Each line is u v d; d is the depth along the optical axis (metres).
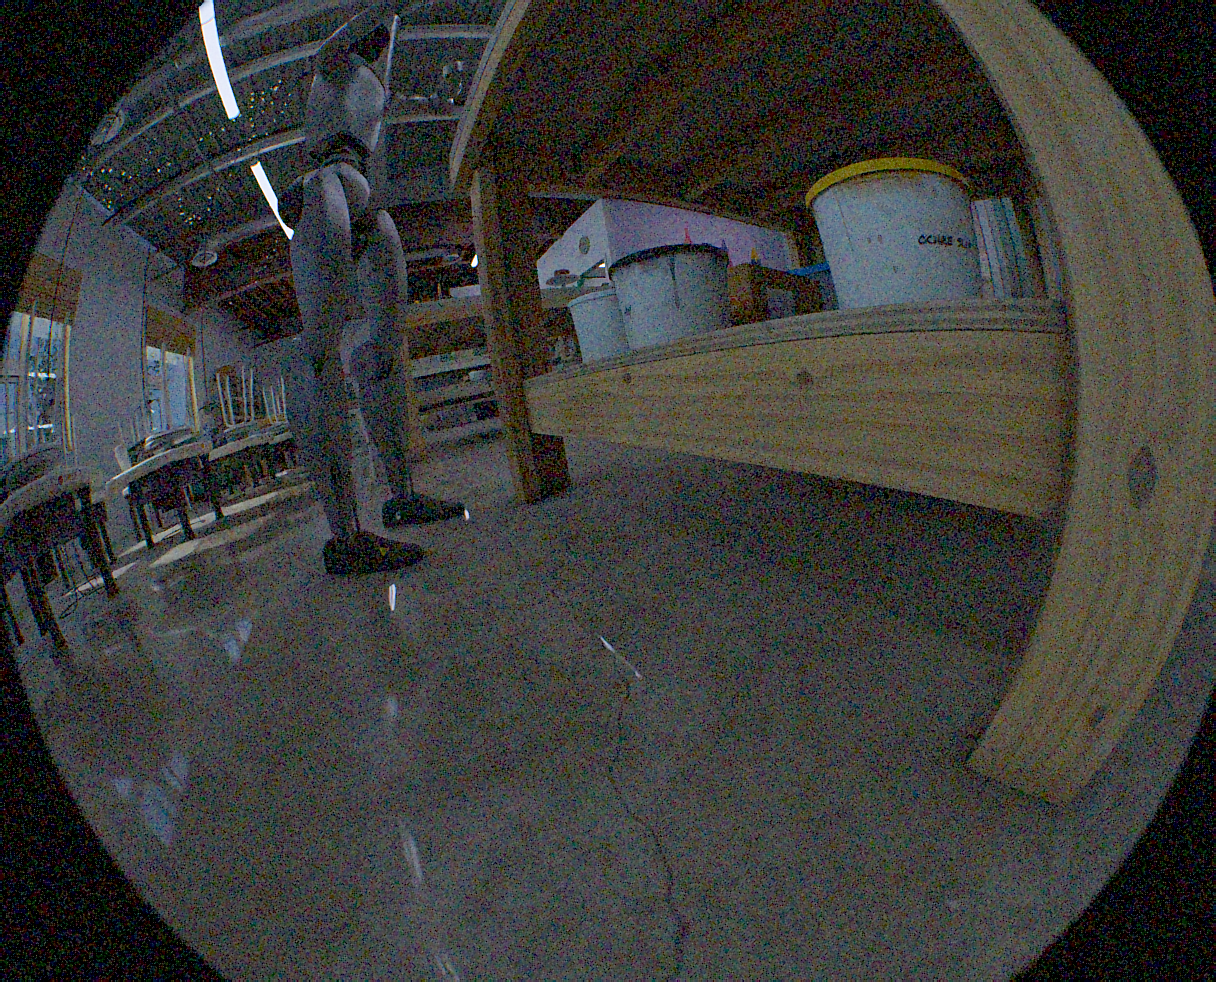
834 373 0.208
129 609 0.359
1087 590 0.070
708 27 0.323
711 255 0.434
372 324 0.655
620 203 4.970
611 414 0.465
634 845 0.144
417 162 3.661
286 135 1.868
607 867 0.132
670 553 0.482
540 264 7.223
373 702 0.259
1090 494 0.069
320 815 0.138
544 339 0.809
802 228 1.200
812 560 0.400
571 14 0.288
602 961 0.078
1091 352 0.058
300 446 0.480
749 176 0.944
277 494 1.770
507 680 0.290
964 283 0.193
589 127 0.653
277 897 0.061
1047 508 0.107
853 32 0.252
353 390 7.752
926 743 0.150
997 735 0.104
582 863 0.135
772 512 0.554
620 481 0.857
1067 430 0.092
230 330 4.934
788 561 0.409
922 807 0.112
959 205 0.171
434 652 0.332
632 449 1.207
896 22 0.178
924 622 0.252
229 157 1.538
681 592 0.391
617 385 0.435
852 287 0.262
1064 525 0.083
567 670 0.297
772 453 0.270
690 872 0.123
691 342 0.313
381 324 0.657
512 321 0.767
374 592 0.468
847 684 0.222
